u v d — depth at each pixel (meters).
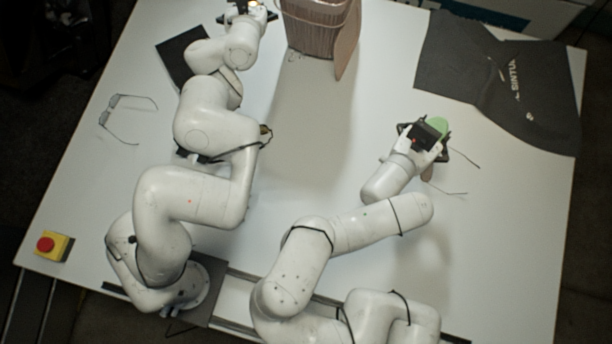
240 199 0.656
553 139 1.252
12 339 1.471
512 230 1.182
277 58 1.331
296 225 0.763
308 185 1.215
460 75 1.314
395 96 1.296
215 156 0.671
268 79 1.310
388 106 1.287
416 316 0.790
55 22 1.938
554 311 1.122
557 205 1.203
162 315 1.055
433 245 1.169
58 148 2.110
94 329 1.870
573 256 1.974
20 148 2.109
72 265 1.148
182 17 1.372
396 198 0.866
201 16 1.373
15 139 2.122
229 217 0.651
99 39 2.116
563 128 1.264
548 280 1.144
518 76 1.316
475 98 1.292
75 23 1.952
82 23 1.981
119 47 1.339
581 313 1.902
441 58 1.332
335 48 1.129
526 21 1.579
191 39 1.337
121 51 1.335
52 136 2.128
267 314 0.726
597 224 2.017
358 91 1.300
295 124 1.268
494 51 1.335
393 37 1.355
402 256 1.160
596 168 2.096
